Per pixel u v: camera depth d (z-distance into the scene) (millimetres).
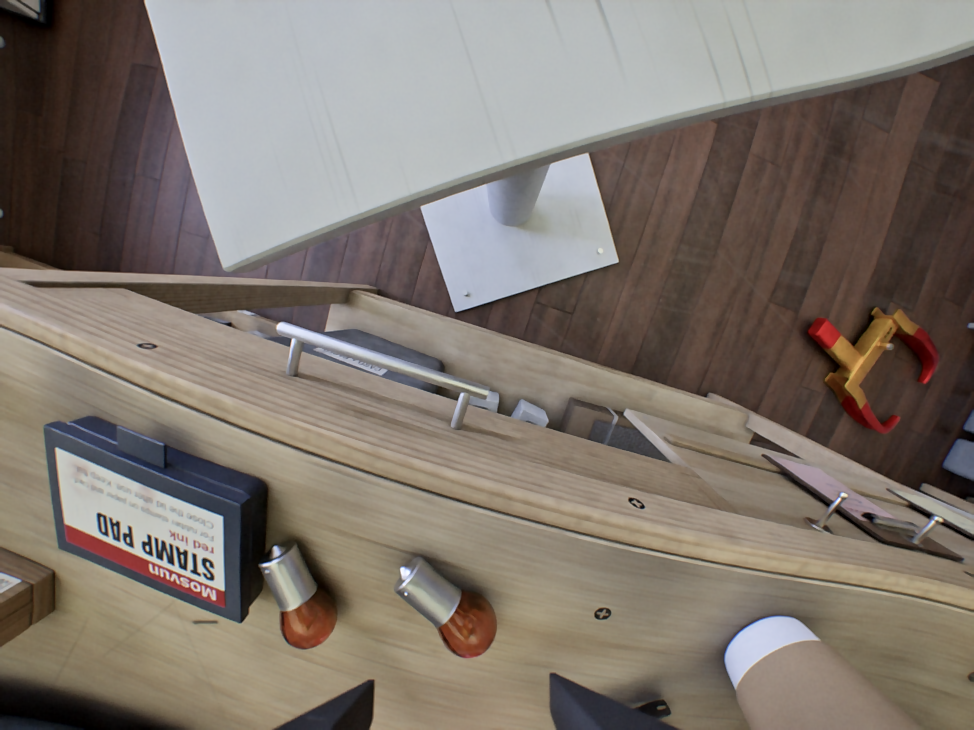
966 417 1022
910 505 359
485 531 119
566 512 117
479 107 100
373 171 104
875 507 296
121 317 208
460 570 123
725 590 123
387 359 214
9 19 873
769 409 1033
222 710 147
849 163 892
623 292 984
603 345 1012
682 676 132
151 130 929
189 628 136
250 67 99
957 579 130
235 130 102
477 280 977
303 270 997
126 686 147
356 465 116
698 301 982
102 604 137
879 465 1062
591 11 94
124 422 117
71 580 135
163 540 106
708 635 127
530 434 252
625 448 788
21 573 128
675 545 119
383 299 822
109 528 106
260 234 108
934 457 1053
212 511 103
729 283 970
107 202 971
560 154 105
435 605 107
